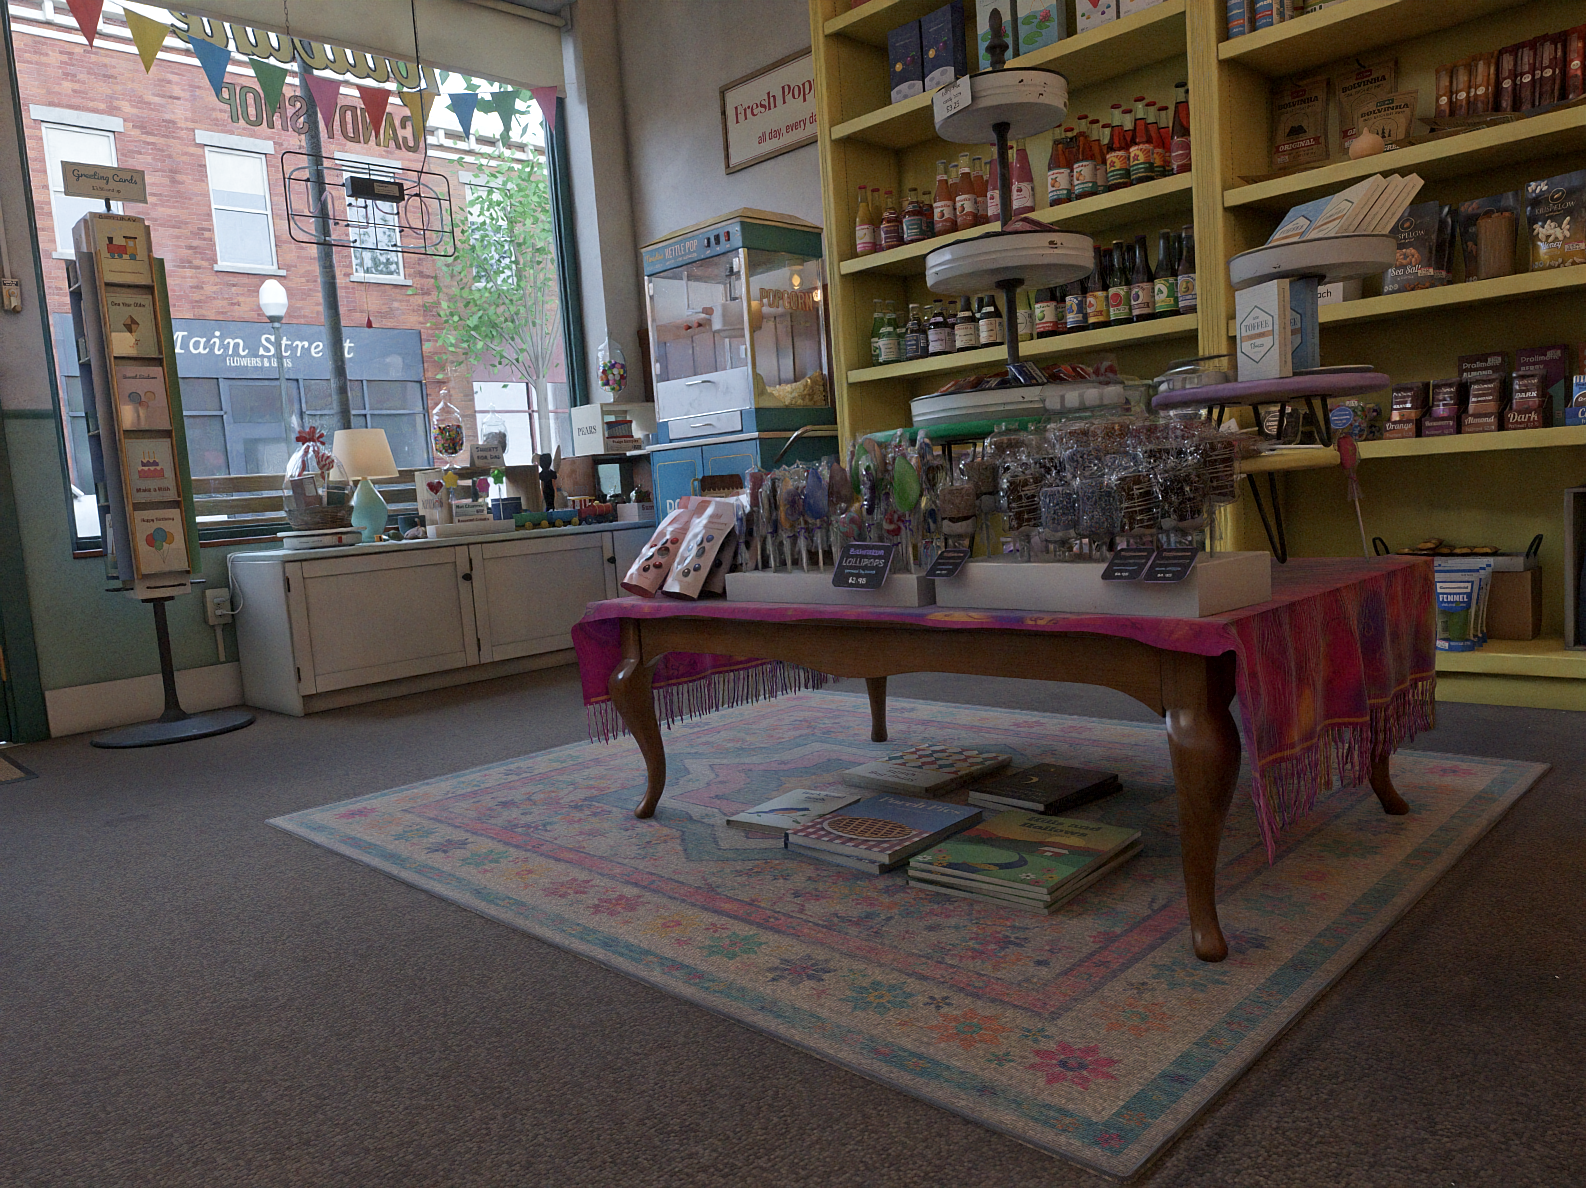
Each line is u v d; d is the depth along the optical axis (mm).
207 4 3867
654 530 4517
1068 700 2947
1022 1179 965
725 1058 1211
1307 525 3104
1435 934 1383
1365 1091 1057
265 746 3121
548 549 4169
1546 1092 1032
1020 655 1487
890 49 3506
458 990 1433
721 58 4531
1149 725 2574
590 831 2066
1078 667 1427
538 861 1913
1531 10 2600
